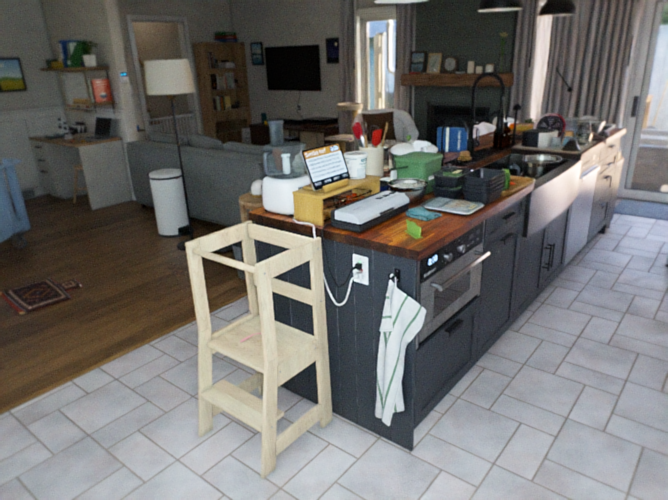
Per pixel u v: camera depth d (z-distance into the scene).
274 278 2.261
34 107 6.338
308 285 2.246
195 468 2.112
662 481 1.967
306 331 2.351
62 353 2.985
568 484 1.970
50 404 2.542
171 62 3.940
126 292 3.741
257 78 8.389
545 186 2.768
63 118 5.772
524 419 2.321
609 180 4.281
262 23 7.966
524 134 3.546
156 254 4.450
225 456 2.173
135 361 2.879
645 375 2.596
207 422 2.296
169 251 4.508
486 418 2.336
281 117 8.318
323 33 7.311
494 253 2.485
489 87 5.867
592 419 2.306
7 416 2.468
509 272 2.720
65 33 6.035
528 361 2.747
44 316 3.430
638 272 3.759
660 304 3.295
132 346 3.031
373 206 2.071
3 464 2.171
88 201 6.224
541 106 5.617
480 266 2.352
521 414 2.353
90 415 2.453
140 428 2.357
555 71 5.434
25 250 4.661
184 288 3.771
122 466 2.140
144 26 8.371
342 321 2.180
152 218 5.464
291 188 2.194
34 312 3.491
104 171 5.866
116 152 5.933
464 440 2.210
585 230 3.912
